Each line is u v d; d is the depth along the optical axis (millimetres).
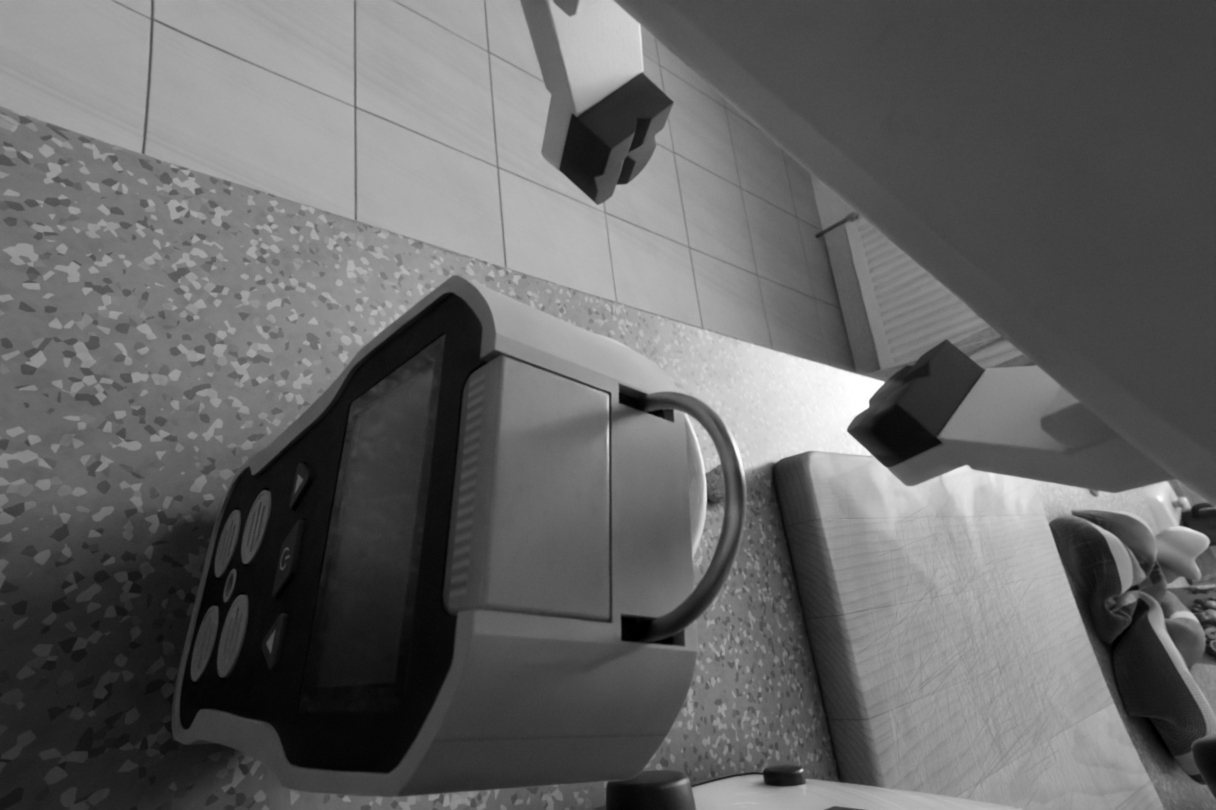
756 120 86
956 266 79
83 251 174
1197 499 1783
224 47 1243
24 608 147
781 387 372
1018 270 74
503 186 1599
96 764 147
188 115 1160
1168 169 61
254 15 1304
